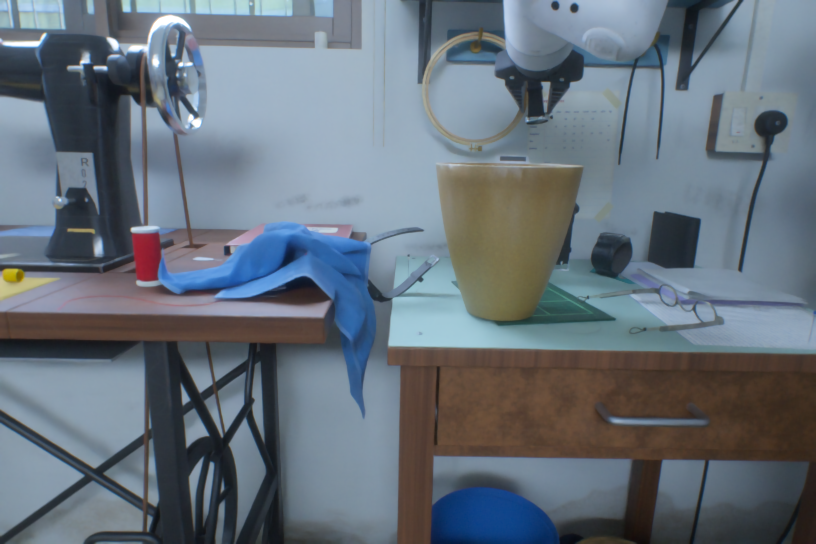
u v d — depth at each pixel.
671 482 0.998
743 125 0.809
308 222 0.876
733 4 0.802
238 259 0.487
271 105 0.832
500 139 0.847
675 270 0.738
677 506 1.011
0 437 0.965
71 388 0.943
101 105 0.563
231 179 0.858
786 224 0.883
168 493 0.493
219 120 0.837
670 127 0.844
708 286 0.667
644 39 0.436
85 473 0.867
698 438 0.503
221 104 0.831
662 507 1.011
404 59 0.817
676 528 1.022
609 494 1.003
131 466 0.981
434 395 0.489
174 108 0.577
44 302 0.433
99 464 0.980
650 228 0.883
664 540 1.029
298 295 0.471
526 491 1.000
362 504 1.004
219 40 0.874
